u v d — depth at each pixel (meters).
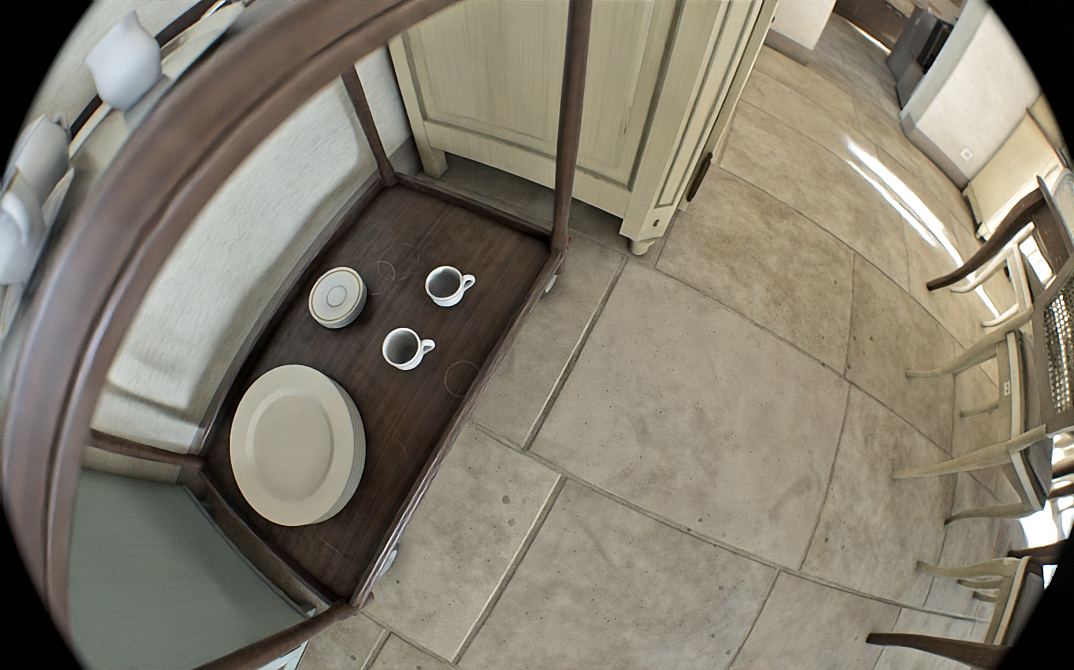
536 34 0.496
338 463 0.510
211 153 0.086
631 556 0.694
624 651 0.616
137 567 0.273
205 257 0.520
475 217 0.738
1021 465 0.288
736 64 0.422
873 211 1.069
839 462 0.750
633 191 0.728
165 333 0.482
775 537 0.695
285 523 0.467
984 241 1.136
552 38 0.493
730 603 0.646
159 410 0.505
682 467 0.759
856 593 0.620
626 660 0.607
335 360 0.630
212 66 0.067
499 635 0.630
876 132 1.317
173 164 0.074
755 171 1.079
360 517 0.538
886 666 0.495
